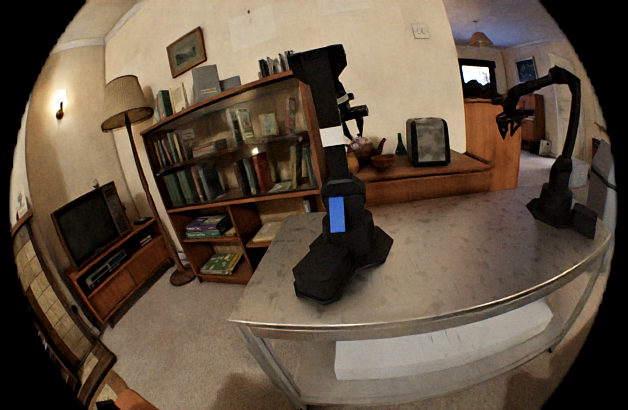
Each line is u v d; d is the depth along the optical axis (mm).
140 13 937
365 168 869
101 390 455
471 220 511
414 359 504
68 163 982
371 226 477
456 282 339
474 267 356
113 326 995
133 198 1695
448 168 679
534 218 418
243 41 1013
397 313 318
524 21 1293
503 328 464
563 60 1082
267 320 357
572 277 223
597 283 341
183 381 699
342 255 418
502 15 1499
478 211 542
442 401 482
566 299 515
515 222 436
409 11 791
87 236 940
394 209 678
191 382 700
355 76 1009
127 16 924
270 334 366
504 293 271
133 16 946
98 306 891
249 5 908
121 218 1260
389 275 408
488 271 332
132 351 823
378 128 1098
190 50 1051
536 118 2563
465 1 1533
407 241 501
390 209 684
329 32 930
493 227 451
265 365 437
